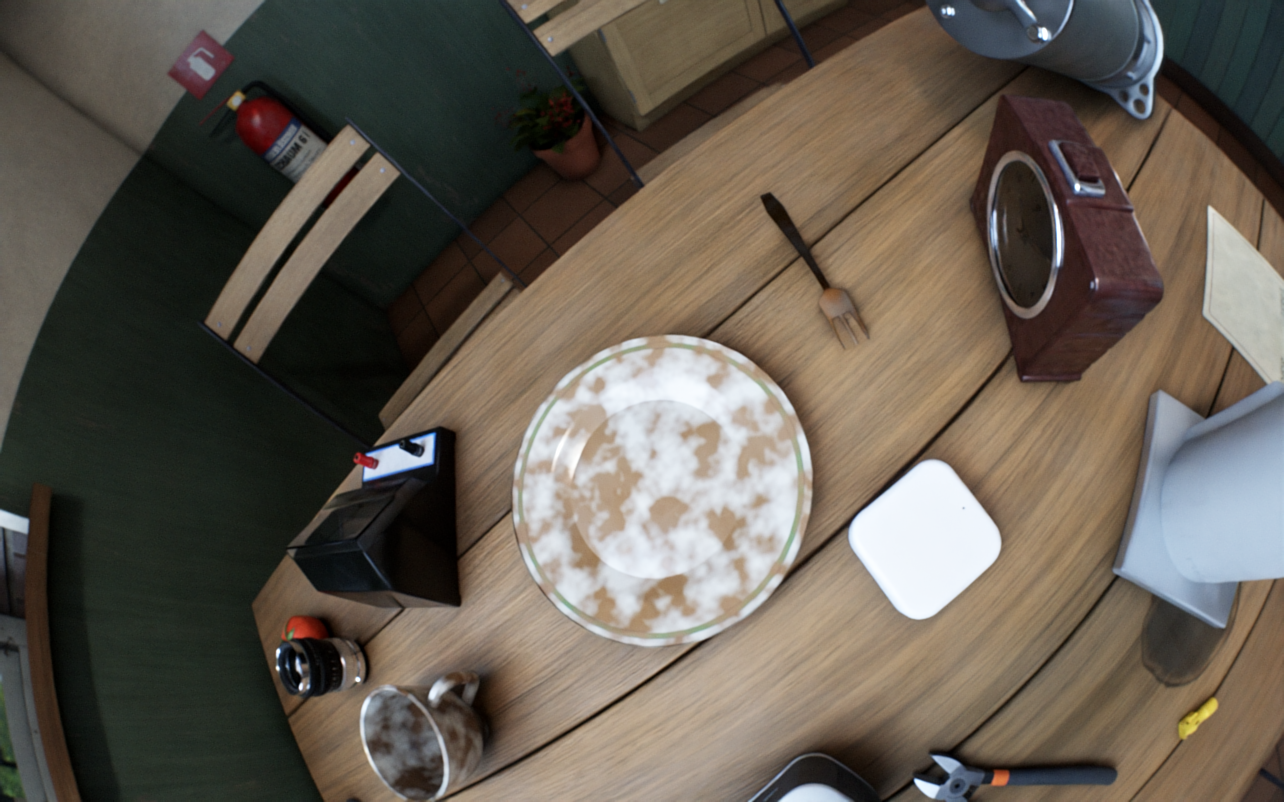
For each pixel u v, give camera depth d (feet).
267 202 3.423
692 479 0.925
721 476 0.907
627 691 0.870
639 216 1.196
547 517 0.983
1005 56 0.620
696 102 4.674
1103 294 0.454
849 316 0.933
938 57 1.040
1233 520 0.334
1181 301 0.633
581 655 0.920
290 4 2.153
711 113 4.541
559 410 1.040
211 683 1.092
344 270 4.612
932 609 0.674
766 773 0.732
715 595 0.824
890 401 0.859
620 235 1.197
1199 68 1.847
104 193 1.530
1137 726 0.467
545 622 0.967
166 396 1.662
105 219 1.511
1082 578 0.626
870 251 0.955
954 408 0.810
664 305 1.089
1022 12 0.506
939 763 0.612
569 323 1.167
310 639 0.974
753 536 0.836
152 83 1.702
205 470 1.707
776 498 0.838
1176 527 0.493
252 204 3.316
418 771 0.827
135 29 1.179
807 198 1.045
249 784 0.929
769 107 1.174
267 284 3.239
